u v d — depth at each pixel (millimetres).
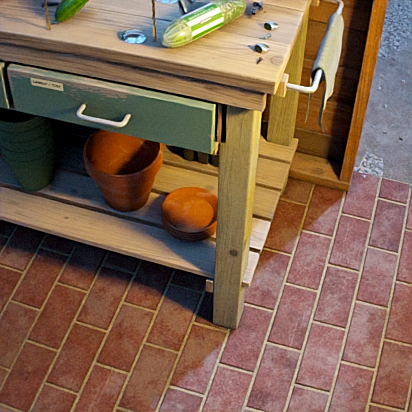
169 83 1393
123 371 1919
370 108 2632
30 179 1985
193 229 1901
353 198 2334
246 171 1536
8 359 1927
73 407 1843
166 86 1401
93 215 1984
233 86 1349
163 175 2085
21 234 2220
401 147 2500
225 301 1916
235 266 1790
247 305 2065
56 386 1883
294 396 1870
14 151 1895
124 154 2014
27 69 1466
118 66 1400
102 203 2013
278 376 1911
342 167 2282
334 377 1911
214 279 1860
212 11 1367
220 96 1377
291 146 2170
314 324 2018
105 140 1966
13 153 1894
